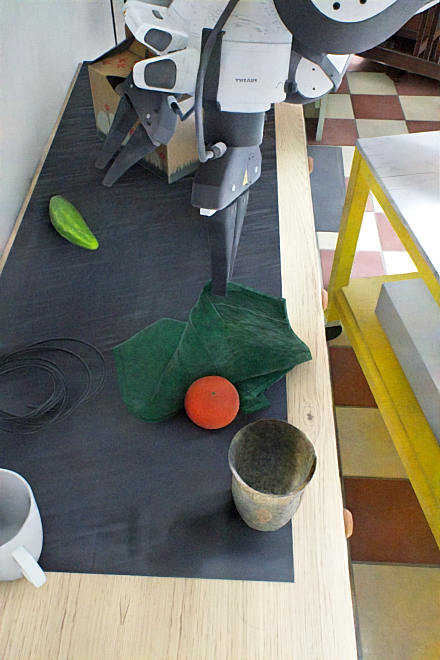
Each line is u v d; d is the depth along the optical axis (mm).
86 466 691
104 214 984
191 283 882
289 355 735
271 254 924
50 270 899
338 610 592
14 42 961
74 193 1020
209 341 682
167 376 708
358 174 1369
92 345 801
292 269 904
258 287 878
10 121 955
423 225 1153
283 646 571
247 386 751
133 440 713
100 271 898
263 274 895
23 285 878
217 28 490
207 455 700
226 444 710
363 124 2570
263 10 495
